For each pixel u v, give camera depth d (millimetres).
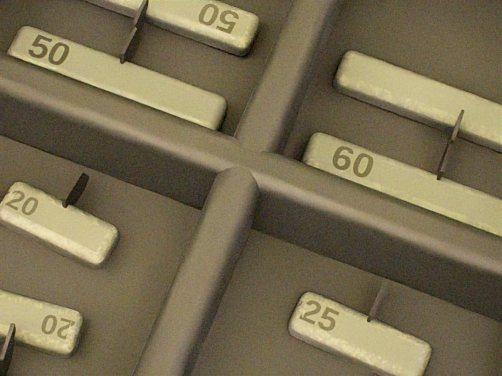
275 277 388
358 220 365
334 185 367
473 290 374
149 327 379
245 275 388
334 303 379
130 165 382
